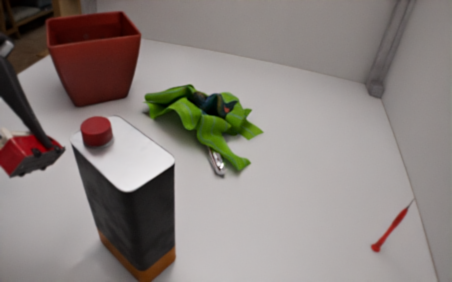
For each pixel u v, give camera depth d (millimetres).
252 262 419
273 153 613
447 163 469
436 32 585
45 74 764
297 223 482
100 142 290
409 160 611
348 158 626
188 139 618
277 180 554
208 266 407
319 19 848
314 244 452
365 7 795
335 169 594
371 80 874
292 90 831
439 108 530
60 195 467
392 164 626
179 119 668
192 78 821
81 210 451
